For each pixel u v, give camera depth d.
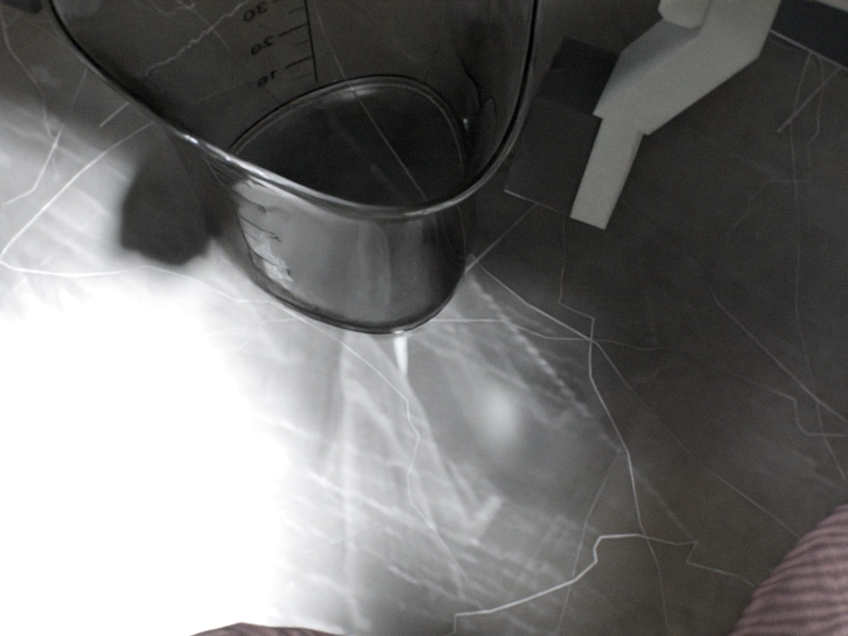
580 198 0.326
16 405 0.391
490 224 0.400
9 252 0.400
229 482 0.386
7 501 0.386
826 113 0.405
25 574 0.382
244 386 0.391
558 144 0.323
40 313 0.396
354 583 0.381
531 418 0.389
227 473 0.387
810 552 0.374
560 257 0.398
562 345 0.393
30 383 0.392
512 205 0.401
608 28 0.411
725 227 0.399
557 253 0.398
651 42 0.324
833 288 0.395
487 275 0.397
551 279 0.396
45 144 0.406
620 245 0.398
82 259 0.399
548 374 0.391
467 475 0.386
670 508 0.384
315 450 0.388
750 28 0.305
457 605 0.379
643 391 0.390
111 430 0.390
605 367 0.391
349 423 0.389
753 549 0.381
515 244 0.398
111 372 0.393
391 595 0.380
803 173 0.402
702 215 0.399
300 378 0.392
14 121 0.408
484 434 0.388
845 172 0.401
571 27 0.411
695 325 0.393
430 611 0.379
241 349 0.394
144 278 0.398
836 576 0.372
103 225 0.401
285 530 0.384
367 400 0.390
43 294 0.397
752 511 0.383
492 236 0.399
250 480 0.386
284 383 0.392
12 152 0.406
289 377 0.392
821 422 0.388
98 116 0.407
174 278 0.398
